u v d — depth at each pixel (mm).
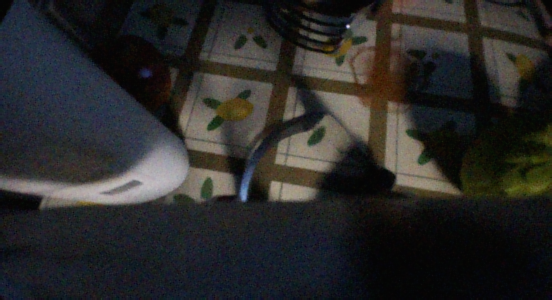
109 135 112
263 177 213
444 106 235
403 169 214
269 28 261
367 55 251
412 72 244
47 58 79
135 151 133
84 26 1207
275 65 247
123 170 133
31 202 943
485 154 164
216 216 67
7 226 62
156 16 266
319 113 179
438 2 273
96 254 51
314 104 233
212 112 231
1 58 62
